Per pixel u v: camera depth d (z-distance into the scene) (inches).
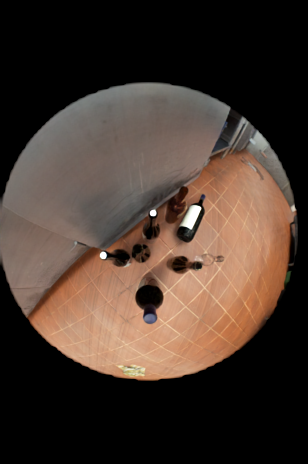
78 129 2.37
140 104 2.67
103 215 9.55
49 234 7.26
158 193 14.48
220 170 30.73
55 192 4.10
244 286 18.37
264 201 27.84
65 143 2.51
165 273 20.55
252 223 24.08
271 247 21.23
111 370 9.17
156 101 2.72
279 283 15.52
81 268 20.53
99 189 6.75
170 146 7.56
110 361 11.41
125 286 19.70
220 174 29.89
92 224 9.25
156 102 2.80
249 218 24.60
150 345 14.74
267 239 22.26
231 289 18.58
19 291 4.95
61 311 16.23
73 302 17.69
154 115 3.81
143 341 15.22
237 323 14.53
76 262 20.95
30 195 2.73
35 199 3.16
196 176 20.56
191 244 22.33
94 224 9.50
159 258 21.50
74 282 19.40
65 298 17.77
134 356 13.06
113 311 17.81
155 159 8.07
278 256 19.73
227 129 26.45
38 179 2.66
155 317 6.63
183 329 16.21
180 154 9.60
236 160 35.79
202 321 16.60
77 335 14.10
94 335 14.97
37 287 9.31
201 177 28.64
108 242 15.78
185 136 7.17
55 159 2.75
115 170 6.38
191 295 18.95
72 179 4.47
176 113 4.13
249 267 19.94
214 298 18.37
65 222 6.32
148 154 7.03
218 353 10.72
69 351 10.08
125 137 4.51
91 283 19.59
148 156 7.23
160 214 24.44
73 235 8.15
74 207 6.13
